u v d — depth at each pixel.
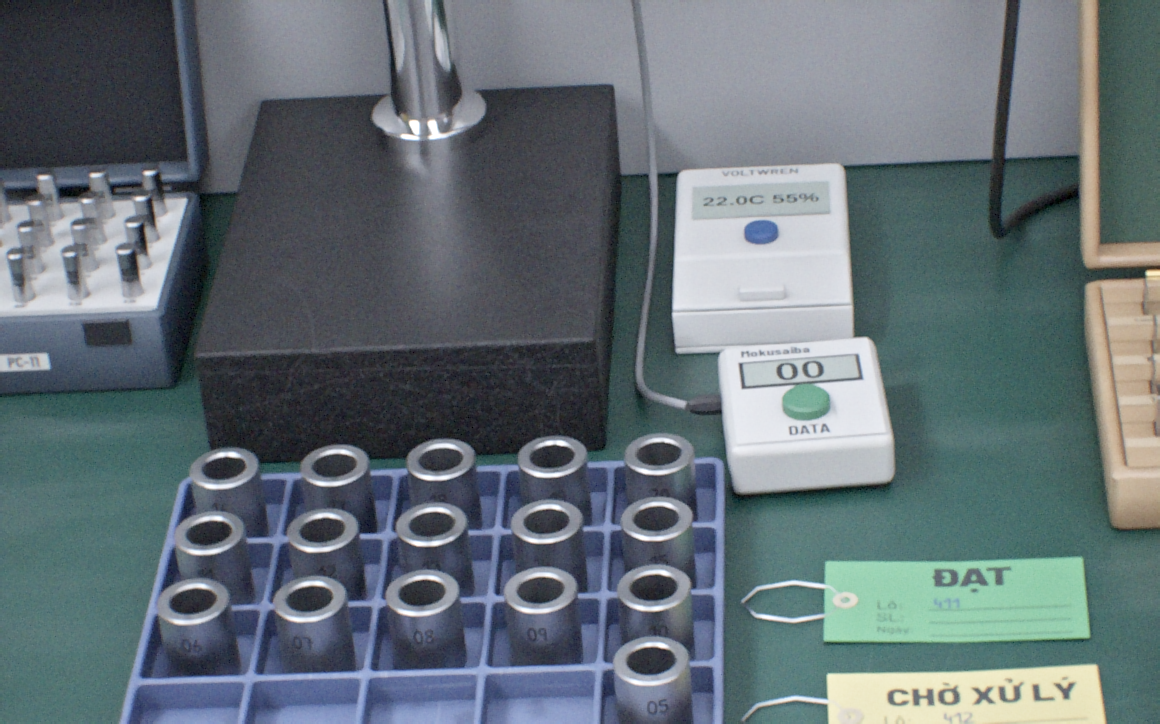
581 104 1.312
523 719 1.054
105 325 1.226
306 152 1.294
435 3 1.261
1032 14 1.311
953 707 1.047
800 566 1.119
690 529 1.091
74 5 1.308
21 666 1.102
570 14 1.318
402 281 1.204
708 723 1.045
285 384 1.176
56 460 1.208
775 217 1.280
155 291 1.242
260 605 1.097
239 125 1.353
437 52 1.272
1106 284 1.216
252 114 1.350
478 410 1.179
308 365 1.171
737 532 1.139
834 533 1.134
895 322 1.249
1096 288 1.213
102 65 1.315
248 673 1.065
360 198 1.259
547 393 1.174
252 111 1.349
